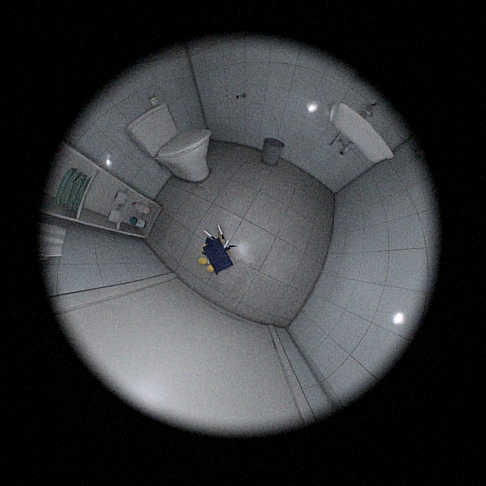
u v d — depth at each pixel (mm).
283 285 647
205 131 383
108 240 255
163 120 229
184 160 462
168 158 410
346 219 526
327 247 682
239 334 395
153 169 584
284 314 596
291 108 248
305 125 340
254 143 832
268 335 442
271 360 203
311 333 314
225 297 643
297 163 805
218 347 245
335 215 708
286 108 268
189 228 740
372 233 221
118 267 234
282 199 765
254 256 693
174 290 502
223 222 740
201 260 642
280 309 609
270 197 769
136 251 493
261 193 777
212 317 465
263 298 635
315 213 740
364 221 307
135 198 546
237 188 790
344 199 585
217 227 735
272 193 776
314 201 762
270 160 769
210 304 597
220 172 830
